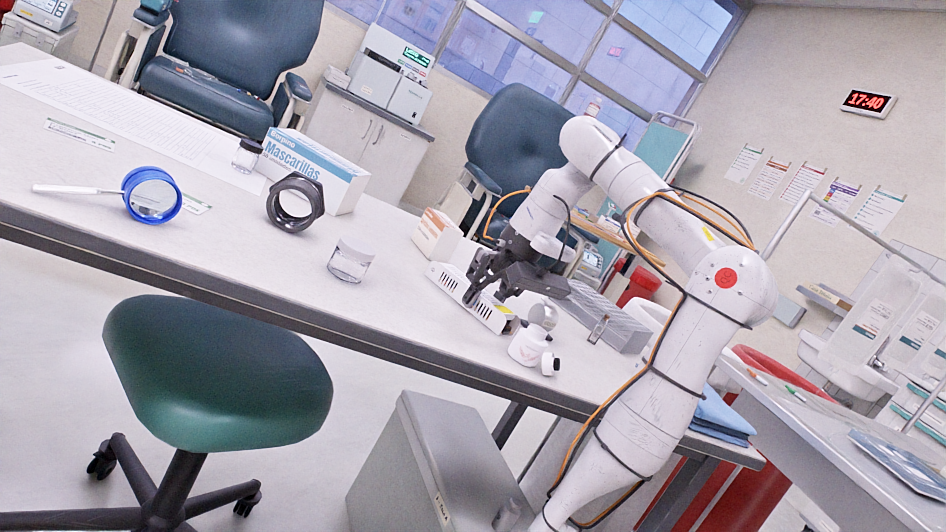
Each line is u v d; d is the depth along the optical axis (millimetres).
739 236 4406
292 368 1089
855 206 3739
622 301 4645
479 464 1410
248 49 3414
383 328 800
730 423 1096
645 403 758
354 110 4093
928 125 3538
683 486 1174
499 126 4092
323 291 810
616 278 3438
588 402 949
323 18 4233
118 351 951
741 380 1254
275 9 3434
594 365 1127
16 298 1702
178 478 1099
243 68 3422
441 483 1274
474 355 875
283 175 1142
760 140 4558
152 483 1206
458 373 918
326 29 4265
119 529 1108
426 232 1235
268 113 3042
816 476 1184
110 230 669
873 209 3635
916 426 2632
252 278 739
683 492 1170
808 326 3721
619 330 1343
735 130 4808
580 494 778
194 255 716
